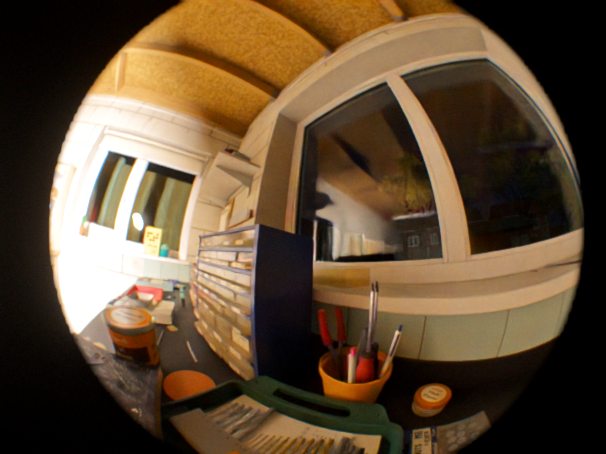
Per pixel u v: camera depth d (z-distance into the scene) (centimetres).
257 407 10.9
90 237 32.6
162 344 17.7
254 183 78.7
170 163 92.8
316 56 69.4
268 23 36.9
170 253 95.7
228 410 8.7
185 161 103.8
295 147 90.6
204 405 7.8
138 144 64.9
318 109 84.0
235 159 64.8
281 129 86.2
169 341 20.2
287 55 67.5
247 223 73.7
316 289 33.3
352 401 12.3
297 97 74.9
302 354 26.6
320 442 5.5
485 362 8.1
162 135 77.9
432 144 36.8
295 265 28.8
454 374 11.0
